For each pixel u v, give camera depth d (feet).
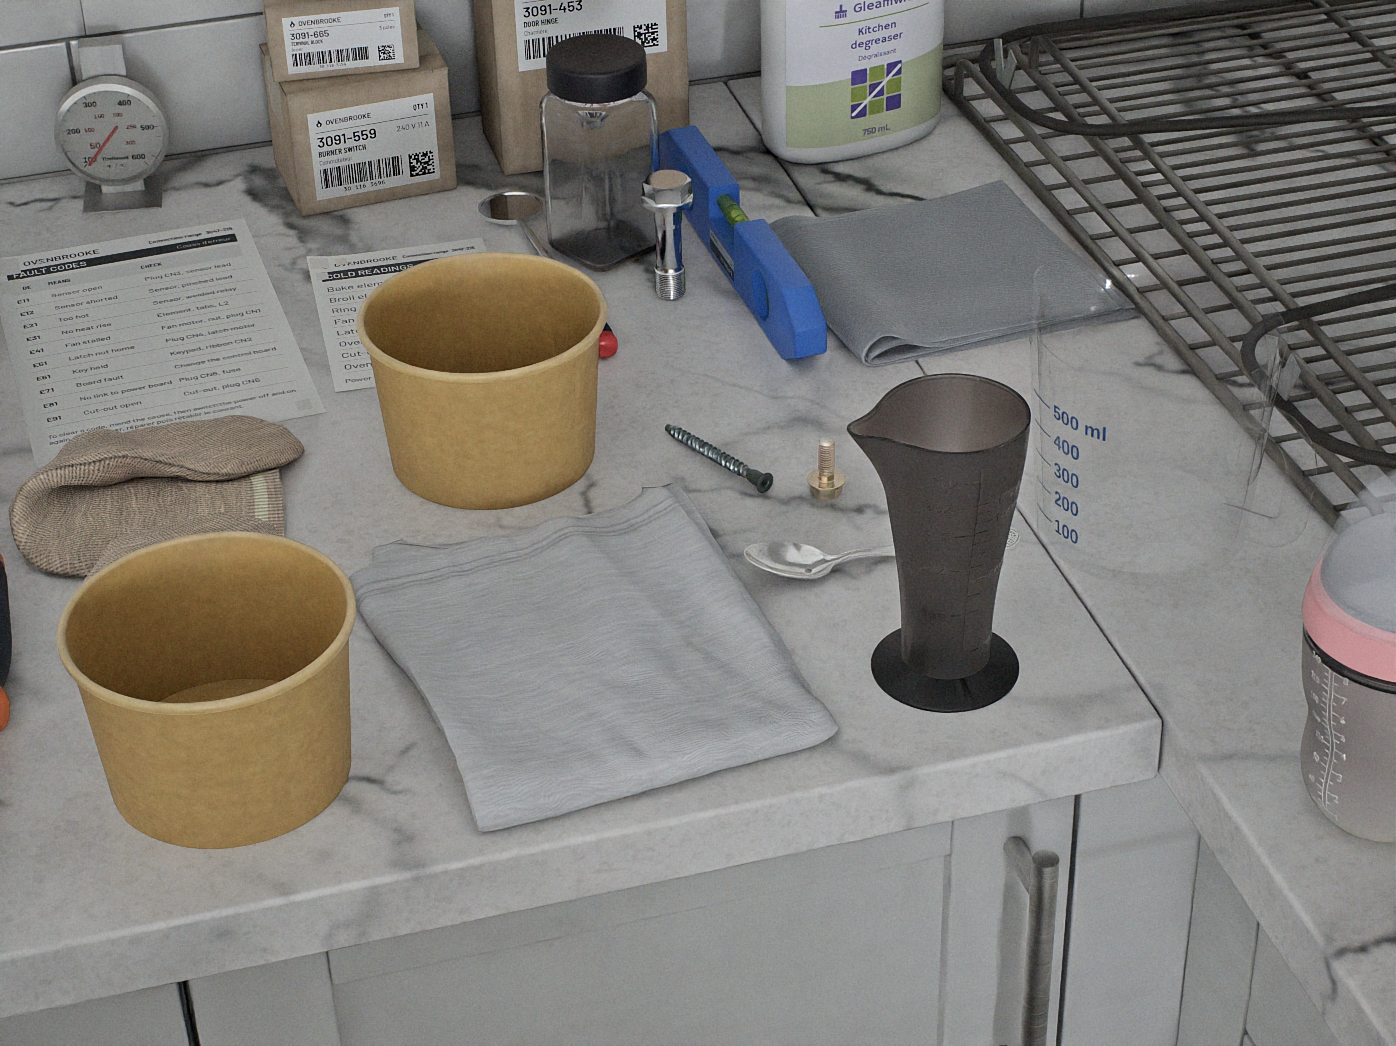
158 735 3.216
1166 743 3.528
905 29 4.780
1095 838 3.811
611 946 3.697
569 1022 3.756
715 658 3.594
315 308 4.475
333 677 3.300
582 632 3.636
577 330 4.080
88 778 3.458
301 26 4.593
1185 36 5.316
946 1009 3.920
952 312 4.367
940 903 3.833
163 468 3.936
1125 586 3.762
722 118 5.048
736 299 4.469
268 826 3.333
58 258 4.637
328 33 4.610
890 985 3.899
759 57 5.179
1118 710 3.529
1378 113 4.672
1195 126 4.635
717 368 4.283
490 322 4.146
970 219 4.644
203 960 3.274
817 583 3.784
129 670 3.486
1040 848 3.786
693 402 4.198
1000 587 3.766
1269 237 4.548
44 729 3.545
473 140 4.993
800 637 3.678
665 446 4.093
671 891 3.631
